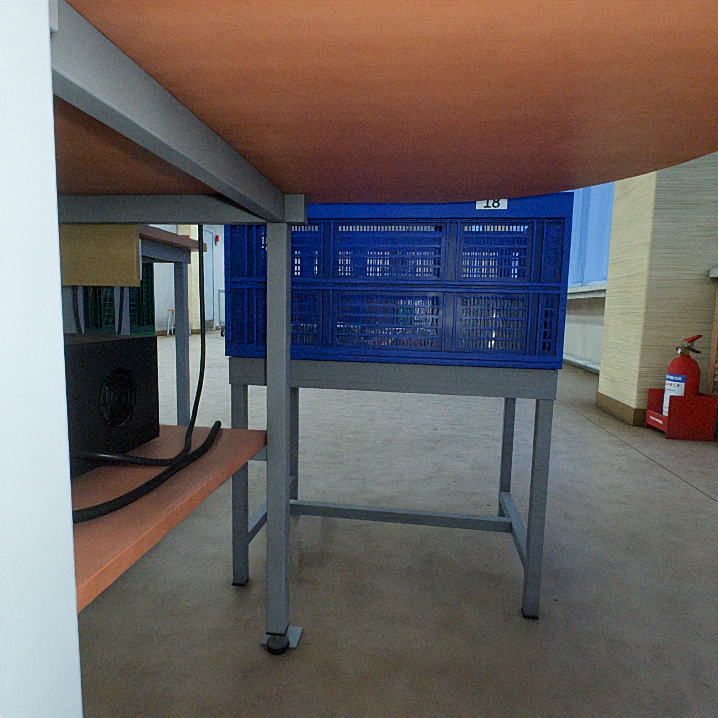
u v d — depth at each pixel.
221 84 0.348
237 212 0.694
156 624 0.827
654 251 2.291
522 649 0.787
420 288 0.824
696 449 1.994
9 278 0.105
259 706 0.662
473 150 0.479
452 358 0.829
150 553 1.062
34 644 0.116
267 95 0.365
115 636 0.794
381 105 0.378
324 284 0.848
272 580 0.750
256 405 2.672
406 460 1.762
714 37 0.273
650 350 2.344
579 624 0.853
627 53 0.293
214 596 0.911
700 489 1.533
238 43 0.293
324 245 0.849
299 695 0.683
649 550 1.128
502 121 0.404
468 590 0.951
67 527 0.126
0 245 0.103
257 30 0.279
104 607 0.869
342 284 0.852
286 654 0.763
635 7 0.249
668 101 0.357
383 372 0.854
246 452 0.647
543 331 0.810
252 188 0.549
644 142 0.444
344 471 1.628
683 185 2.245
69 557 0.127
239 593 0.923
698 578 1.011
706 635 0.830
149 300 1.752
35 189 0.111
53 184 0.117
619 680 0.724
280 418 0.719
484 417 2.506
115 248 0.747
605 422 2.454
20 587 0.111
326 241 0.848
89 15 0.267
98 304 1.467
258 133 0.446
